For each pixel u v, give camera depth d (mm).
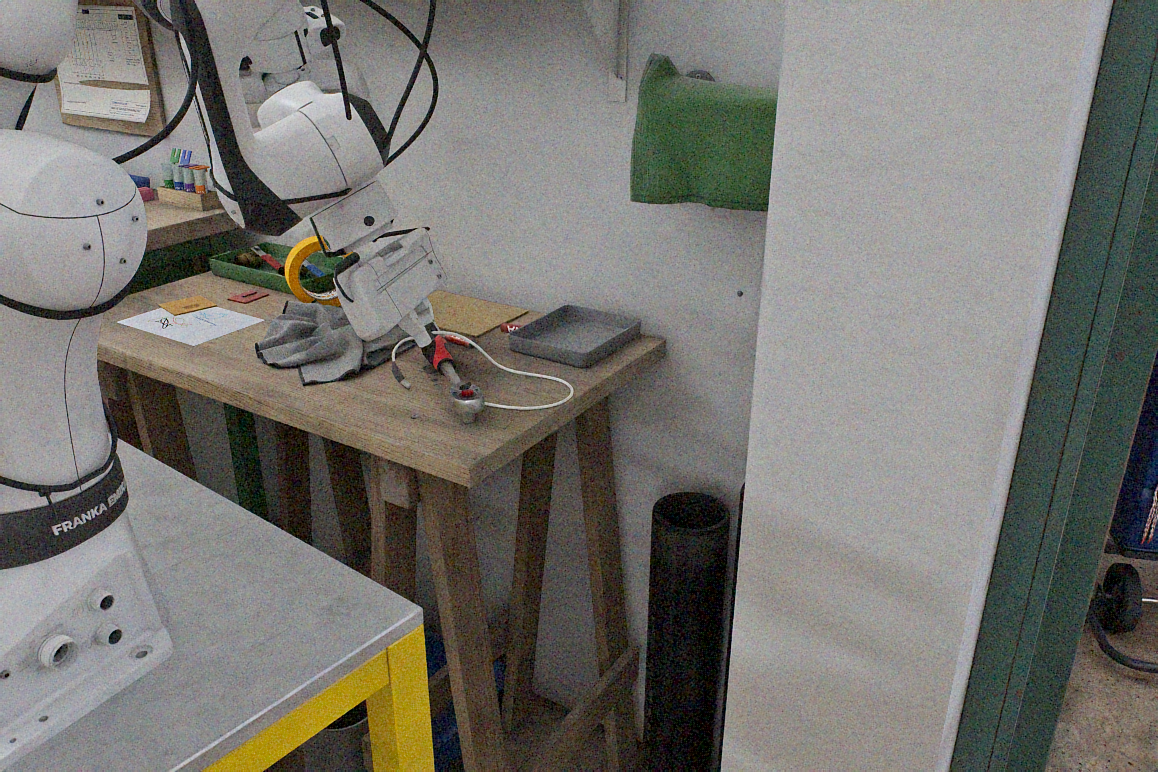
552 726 1734
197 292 1545
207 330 1384
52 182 545
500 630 1605
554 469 1590
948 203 679
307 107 980
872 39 670
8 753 623
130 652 714
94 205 559
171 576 817
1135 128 713
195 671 708
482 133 1436
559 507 1613
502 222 1473
